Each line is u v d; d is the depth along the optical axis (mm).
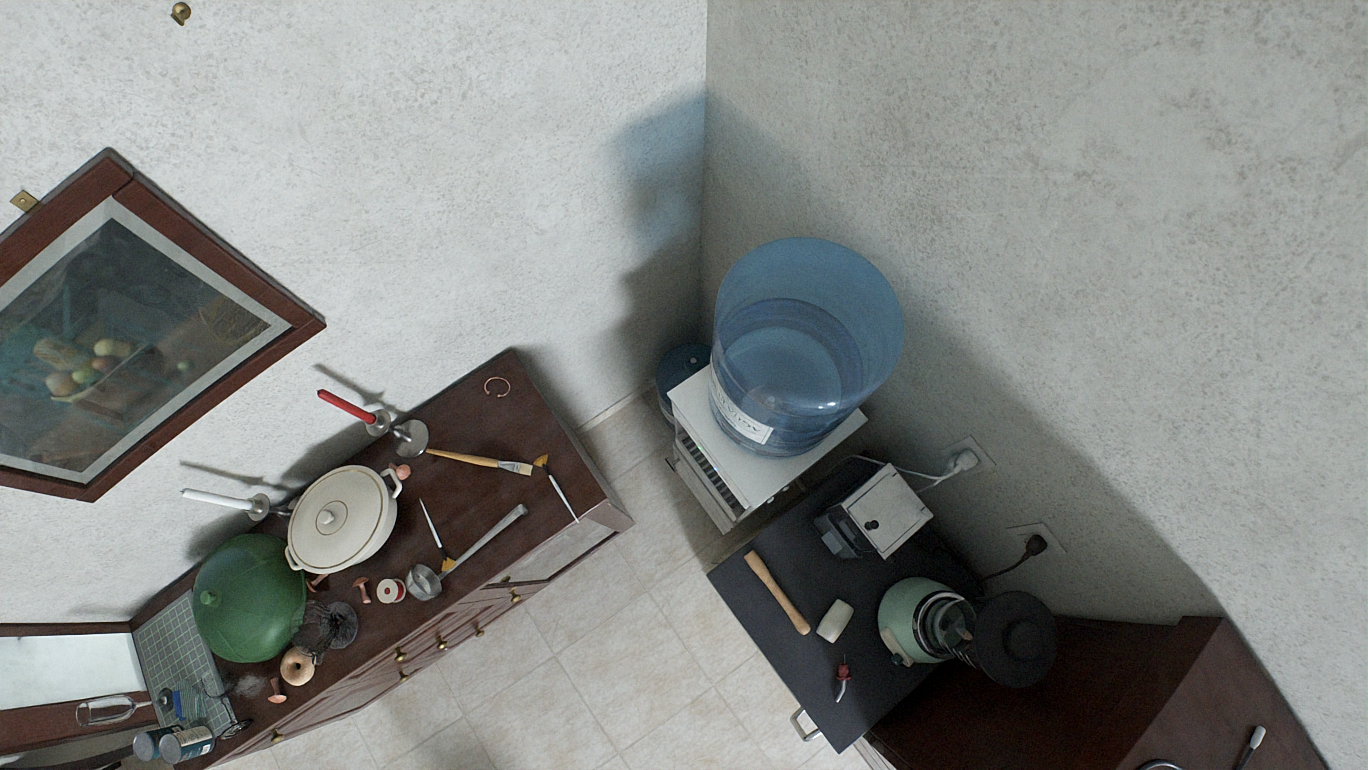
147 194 428
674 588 1793
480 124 685
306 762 1531
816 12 579
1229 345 376
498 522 1050
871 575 1022
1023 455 735
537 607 1767
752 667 1690
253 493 975
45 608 729
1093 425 580
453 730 1602
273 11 403
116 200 407
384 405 1064
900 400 971
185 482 806
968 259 623
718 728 1615
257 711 887
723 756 1580
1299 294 300
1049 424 651
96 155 376
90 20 294
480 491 1074
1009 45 410
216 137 457
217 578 875
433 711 1624
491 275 967
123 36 323
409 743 1579
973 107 486
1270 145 270
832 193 786
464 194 770
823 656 965
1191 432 455
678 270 1433
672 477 1942
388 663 1138
